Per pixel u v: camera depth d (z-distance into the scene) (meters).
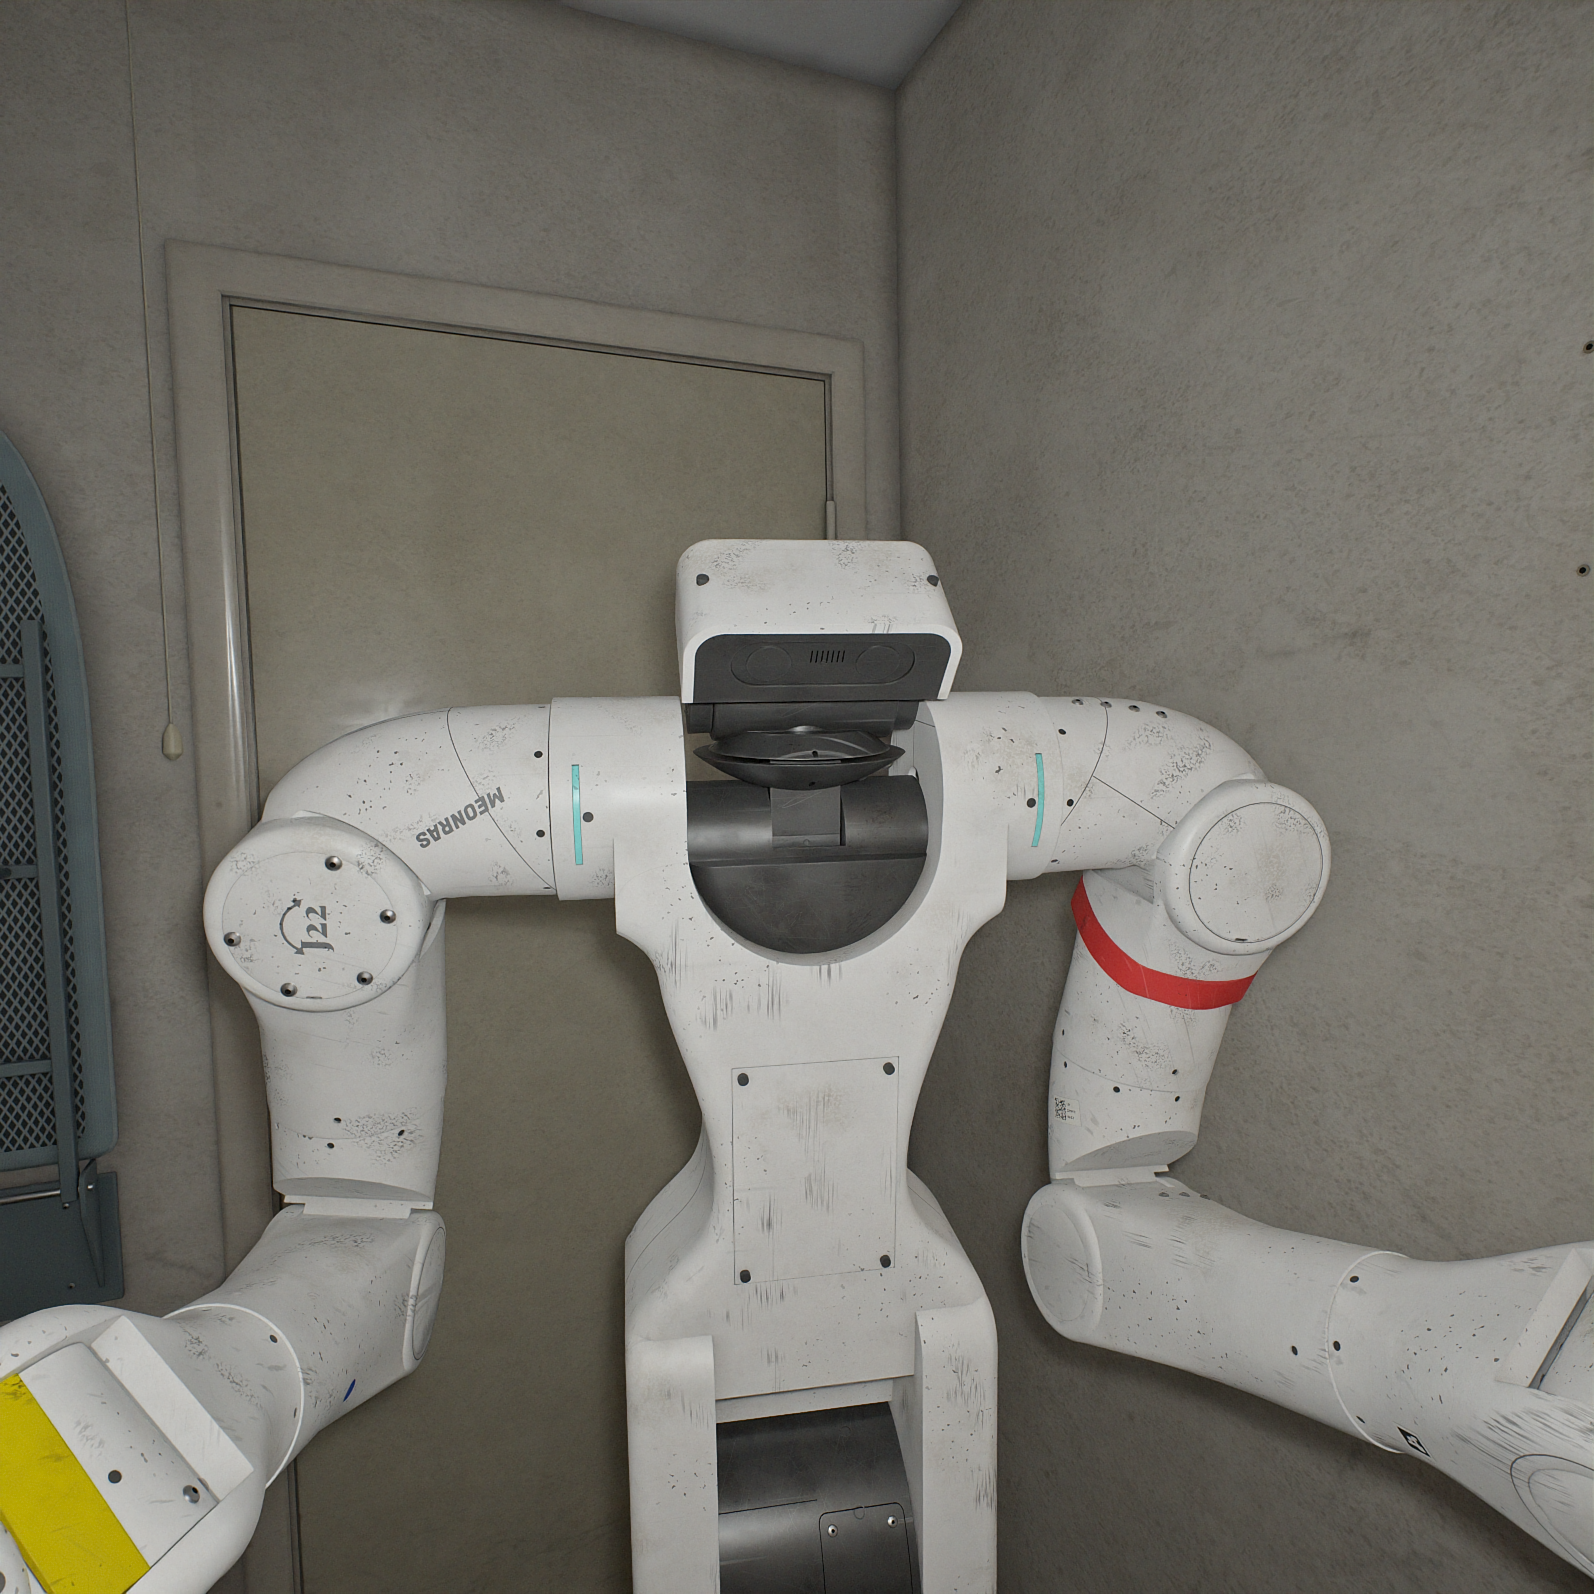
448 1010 1.431
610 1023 1.522
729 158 1.526
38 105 1.201
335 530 1.344
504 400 1.417
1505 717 0.783
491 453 1.414
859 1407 0.589
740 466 1.554
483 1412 1.480
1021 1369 1.447
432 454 1.385
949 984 0.500
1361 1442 0.931
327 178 1.322
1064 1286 0.589
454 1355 1.460
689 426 1.520
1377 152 0.861
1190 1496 1.141
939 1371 0.521
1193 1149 1.113
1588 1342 0.346
